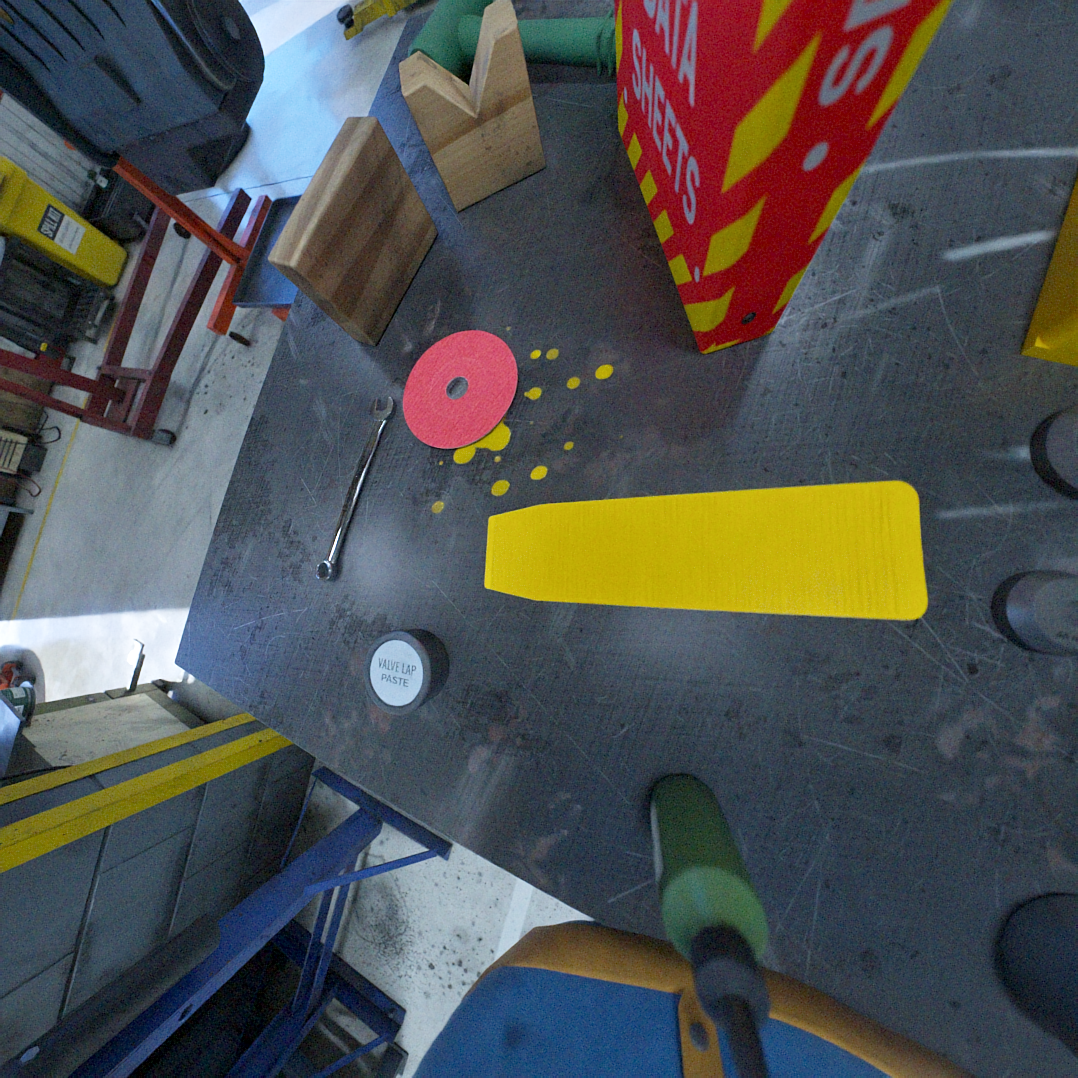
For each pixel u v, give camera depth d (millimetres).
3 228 1838
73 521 2034
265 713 291
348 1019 1110
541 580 223
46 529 2128
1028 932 142
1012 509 171
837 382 203
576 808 212
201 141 933
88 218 2268
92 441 2095
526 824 219
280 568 308
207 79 774
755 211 136
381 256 274
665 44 157
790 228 146
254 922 725
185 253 2084
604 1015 157
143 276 1911
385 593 272
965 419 182
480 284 287
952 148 200
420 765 245
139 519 1818
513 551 236
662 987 166
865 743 176
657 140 199
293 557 305
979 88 200
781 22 91
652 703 209
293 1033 956
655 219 241
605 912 199
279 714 287
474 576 252
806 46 90
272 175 1923
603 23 254
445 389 276
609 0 295
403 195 265
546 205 280
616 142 270
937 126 204
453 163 269
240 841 1040
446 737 242
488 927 1026
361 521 288
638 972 172
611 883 201
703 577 181
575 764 216
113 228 2198
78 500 2049
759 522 172
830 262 212
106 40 736
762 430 212
